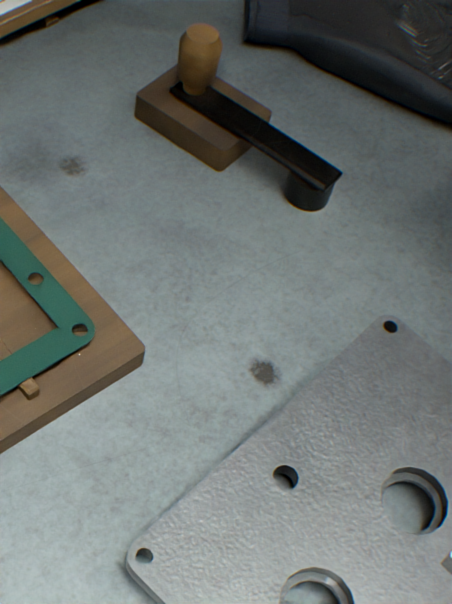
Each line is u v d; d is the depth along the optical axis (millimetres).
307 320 403
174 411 384
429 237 425
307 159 420
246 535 339
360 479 348
